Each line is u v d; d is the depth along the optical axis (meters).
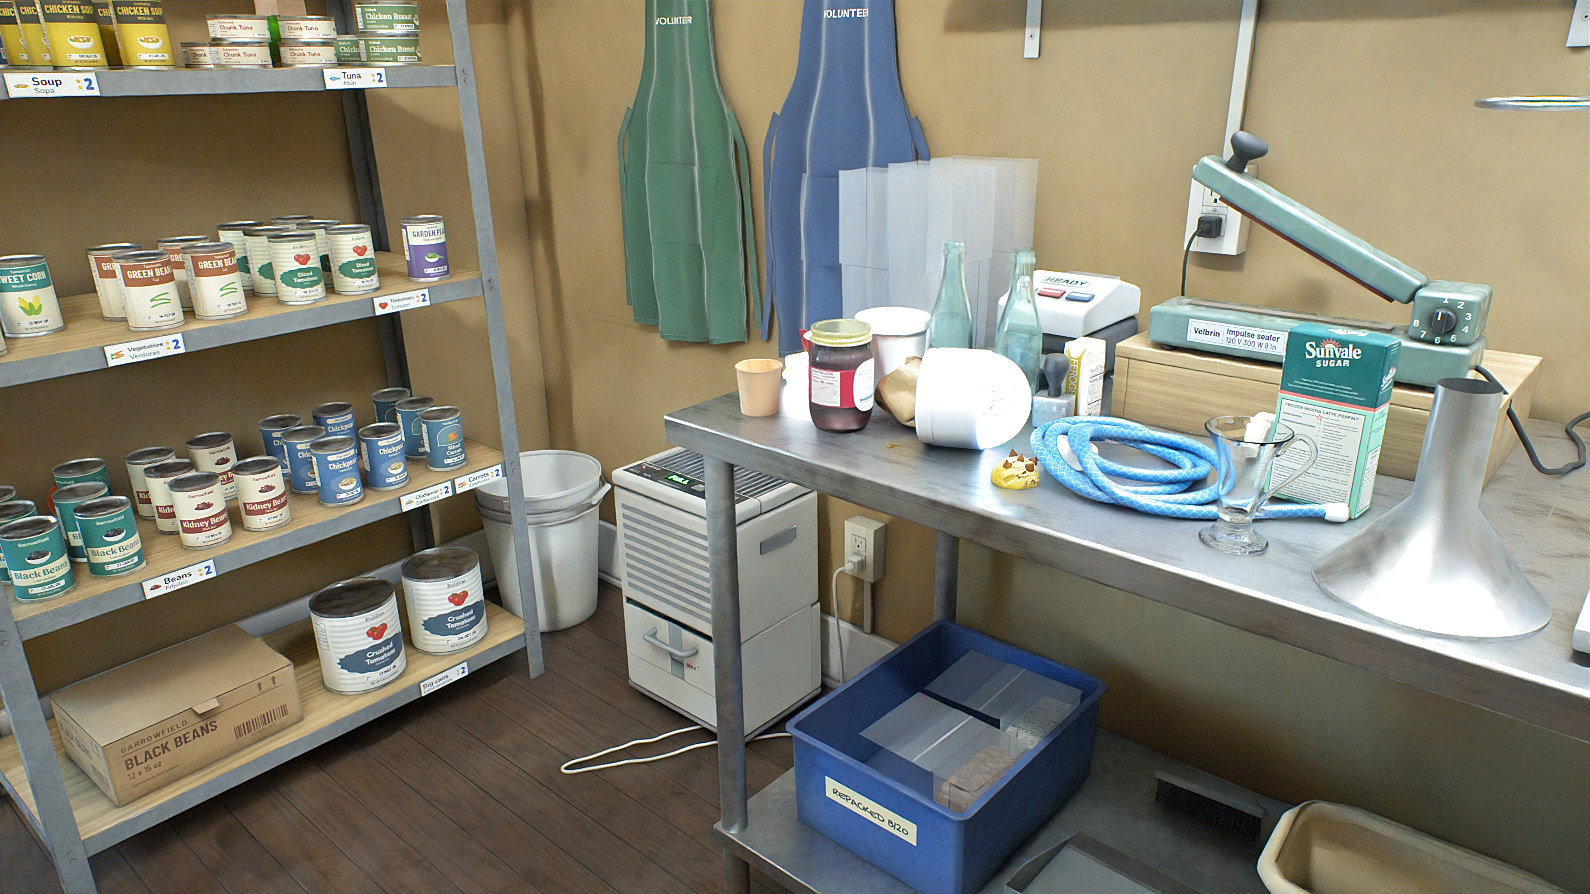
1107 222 1.623
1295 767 1.667
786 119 1.943
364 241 1.893
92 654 2.112
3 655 1.589
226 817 1.957
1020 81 1.655
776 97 1.988
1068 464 1.160
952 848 1.401
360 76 1.783
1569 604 0.883
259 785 2.039
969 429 1.184
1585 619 0.803
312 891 1.779
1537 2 1.219
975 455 1.221
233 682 1.930
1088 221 1.643
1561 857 1.451
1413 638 0.836
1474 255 1.323
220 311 1.739
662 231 2.236
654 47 2.150
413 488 2.047
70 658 2.085
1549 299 1.286
